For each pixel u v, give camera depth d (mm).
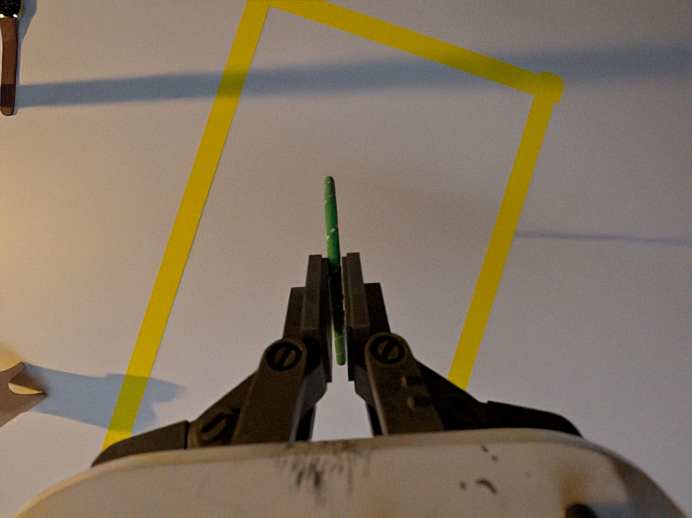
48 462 350
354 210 365
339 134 364
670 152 382
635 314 381
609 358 380
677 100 383
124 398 354
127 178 353
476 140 371
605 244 379
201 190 356
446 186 370
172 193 355
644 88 381
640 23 380
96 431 353
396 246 367
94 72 351
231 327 359
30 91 348
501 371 374
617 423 381
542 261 376
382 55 366
